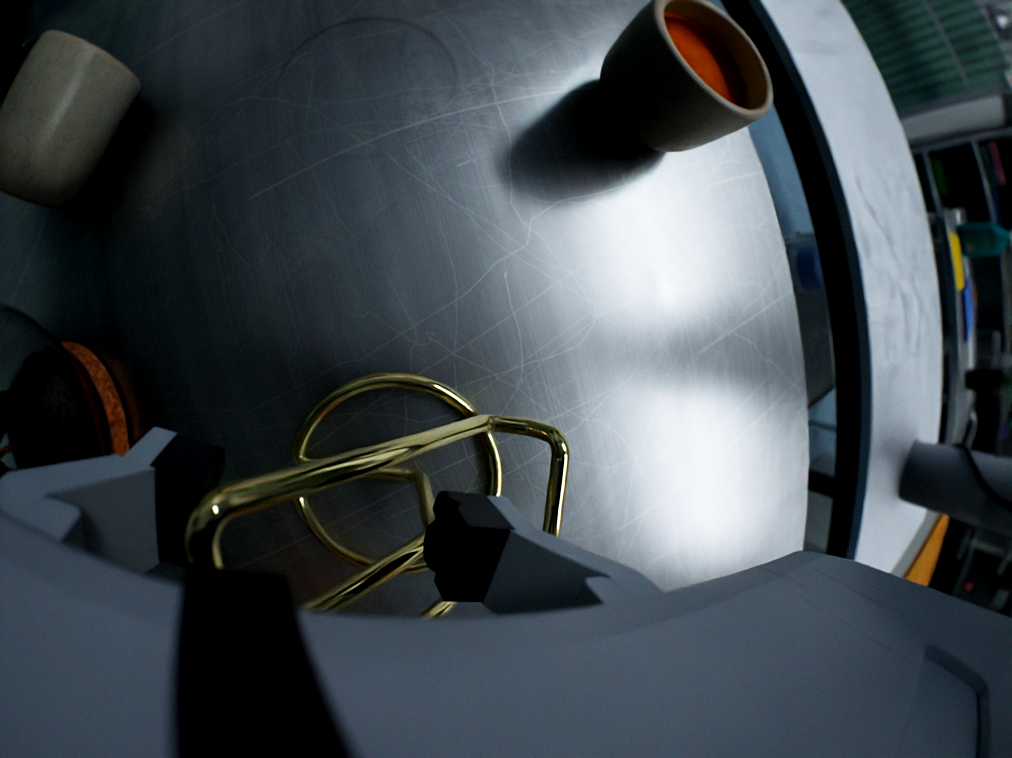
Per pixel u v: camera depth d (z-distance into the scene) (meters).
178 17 0.090
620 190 0.153
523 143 0.140
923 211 0.335
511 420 0.110
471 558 0.066
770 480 0.193
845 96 0.259
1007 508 0.163
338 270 0.126
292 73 0.113
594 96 0.147
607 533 0.163
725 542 0.187
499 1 0.131
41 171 0.054
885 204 0.282
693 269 0.165
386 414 0.134
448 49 0.128
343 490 0.132
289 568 0.127
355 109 0.122
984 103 0.445
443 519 0.074
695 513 0.177
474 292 0.140
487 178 0.138
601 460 0.159
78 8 0.059
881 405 0.289
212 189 0.110
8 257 0.075
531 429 0.107
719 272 0.170
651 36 0.093
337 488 0.131
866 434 0.291
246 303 0.118
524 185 0.141
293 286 0.122
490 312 0.142
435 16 0.125
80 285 0.094
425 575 0.142
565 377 0.151
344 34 0.116
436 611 0.092
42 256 0.085
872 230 0.268
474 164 0.136
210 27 0.097
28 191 0.054
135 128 0.094
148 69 0.091
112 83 0.064
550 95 0.141
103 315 0.100
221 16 0.097
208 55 0.100
